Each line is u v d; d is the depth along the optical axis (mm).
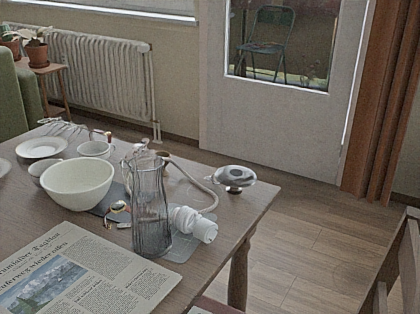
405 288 650
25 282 750
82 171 1025
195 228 847
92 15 2923
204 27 2502
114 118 3223
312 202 2322
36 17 3220
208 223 844
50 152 1218
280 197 2364
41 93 2961
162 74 2821
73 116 3404
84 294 726
